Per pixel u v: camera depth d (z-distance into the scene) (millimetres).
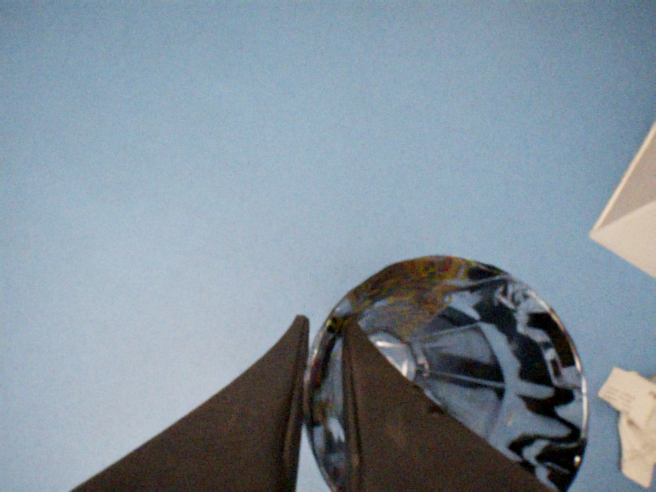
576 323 432
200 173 452
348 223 446
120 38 483
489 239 447
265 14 496
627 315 435
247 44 487
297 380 124
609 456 406
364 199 452
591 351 426
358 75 483
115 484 80
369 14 500
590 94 487
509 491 81
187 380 408
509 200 457
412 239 445
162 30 487
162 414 401
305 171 457
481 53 494
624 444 402
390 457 89
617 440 410
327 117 471
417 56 490
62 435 395
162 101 468
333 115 472
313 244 440
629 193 431
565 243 449
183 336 417
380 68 486
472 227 449
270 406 107
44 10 487
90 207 441
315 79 480
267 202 448
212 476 83
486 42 497
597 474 403
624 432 406
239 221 443
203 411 105
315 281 432
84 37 482
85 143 455
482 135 472
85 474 389
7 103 462
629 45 502
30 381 404
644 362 426
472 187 459
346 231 444
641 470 401
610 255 448
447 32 498
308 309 426
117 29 485
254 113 469
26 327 414
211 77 476
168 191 447
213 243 437
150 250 433
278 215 445
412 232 446
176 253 434
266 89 476
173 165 453
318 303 428
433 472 85
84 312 419
